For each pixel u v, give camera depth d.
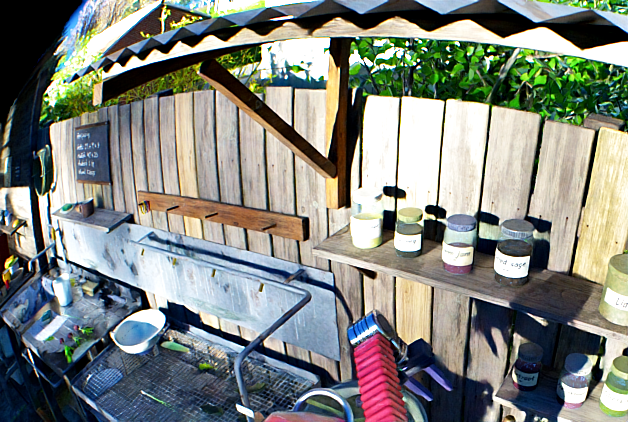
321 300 1.760
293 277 1.660
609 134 1.173
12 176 2.018
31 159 1.861
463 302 1.591
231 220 1.655
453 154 1.323
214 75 0.814
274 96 1.351
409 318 1.695
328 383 2.014
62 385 2.712
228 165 1.553
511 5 0.340
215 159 1.556
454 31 0.442
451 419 1.898
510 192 1.342
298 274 1.678
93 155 1.706
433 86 2.893
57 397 2.621
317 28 0.469
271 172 1.522
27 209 2.102
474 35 0.440
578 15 0.348
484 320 1.606
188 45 0.510
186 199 1.665
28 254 2.387
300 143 1.193
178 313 2.121
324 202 1.533
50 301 2.060
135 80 0.613
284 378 2.093
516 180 1.318
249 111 0.983
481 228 1.430
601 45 0.414
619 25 0.329
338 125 1.304
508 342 1.628
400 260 1.377
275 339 1.973
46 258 2.434
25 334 1.823
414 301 1.649
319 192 1.517
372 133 1.350
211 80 0.826
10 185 2.079
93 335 1.910
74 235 2.125
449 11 0.363
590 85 2.675
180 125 1.506
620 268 1.211
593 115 1.260
